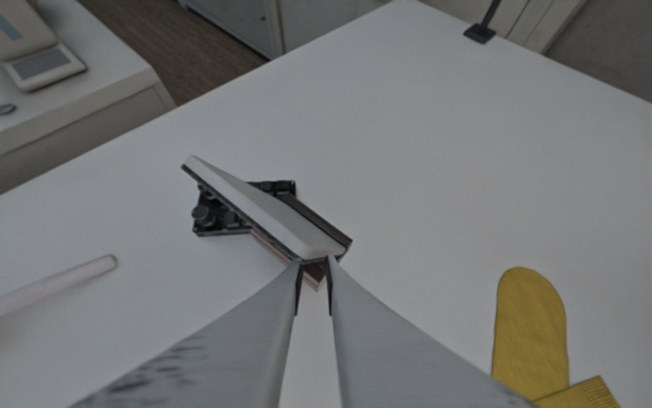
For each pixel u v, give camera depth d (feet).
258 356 0.181
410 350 0.194
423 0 3.062
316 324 0.921
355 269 1.028
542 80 1.735
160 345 0.869
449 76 1.716
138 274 0.984
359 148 1.357
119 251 1.026
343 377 0.192
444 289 1.002
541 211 1.203
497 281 1.026
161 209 1.129
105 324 0.894
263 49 6.170
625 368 0.889
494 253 1.086
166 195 1.166
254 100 1.516
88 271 0.935
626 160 1.391
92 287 0.954
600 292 1.020
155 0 7.832
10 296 0.822
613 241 1.138
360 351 0.191
